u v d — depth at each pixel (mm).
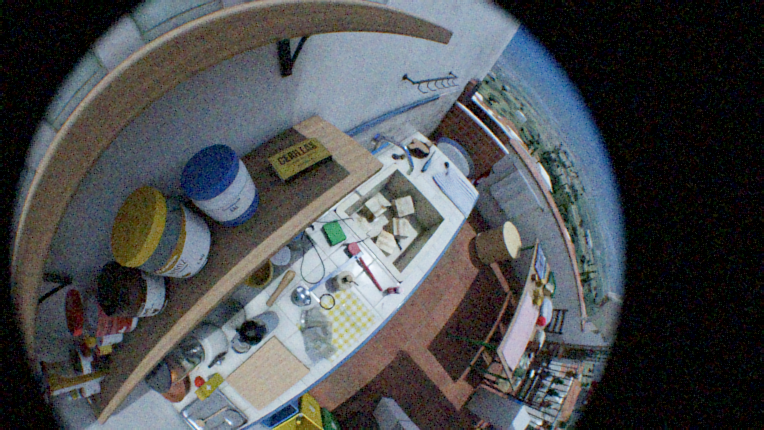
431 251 778
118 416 247
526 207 1100
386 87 394
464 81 622
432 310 1598
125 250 140
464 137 1045
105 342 178
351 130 506
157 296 228
